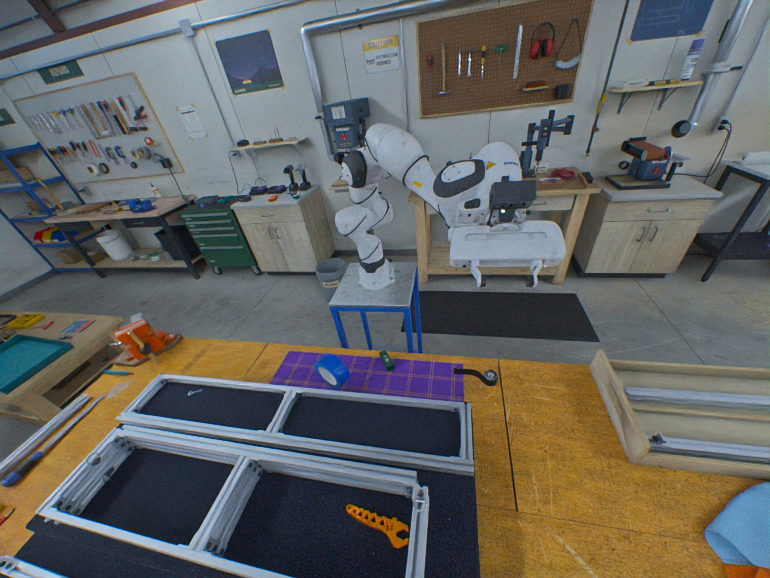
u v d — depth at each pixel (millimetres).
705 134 2236
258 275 3533
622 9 1922
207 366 1118
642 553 557
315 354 1098
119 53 2699
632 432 676
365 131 2538
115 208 3452
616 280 2624
